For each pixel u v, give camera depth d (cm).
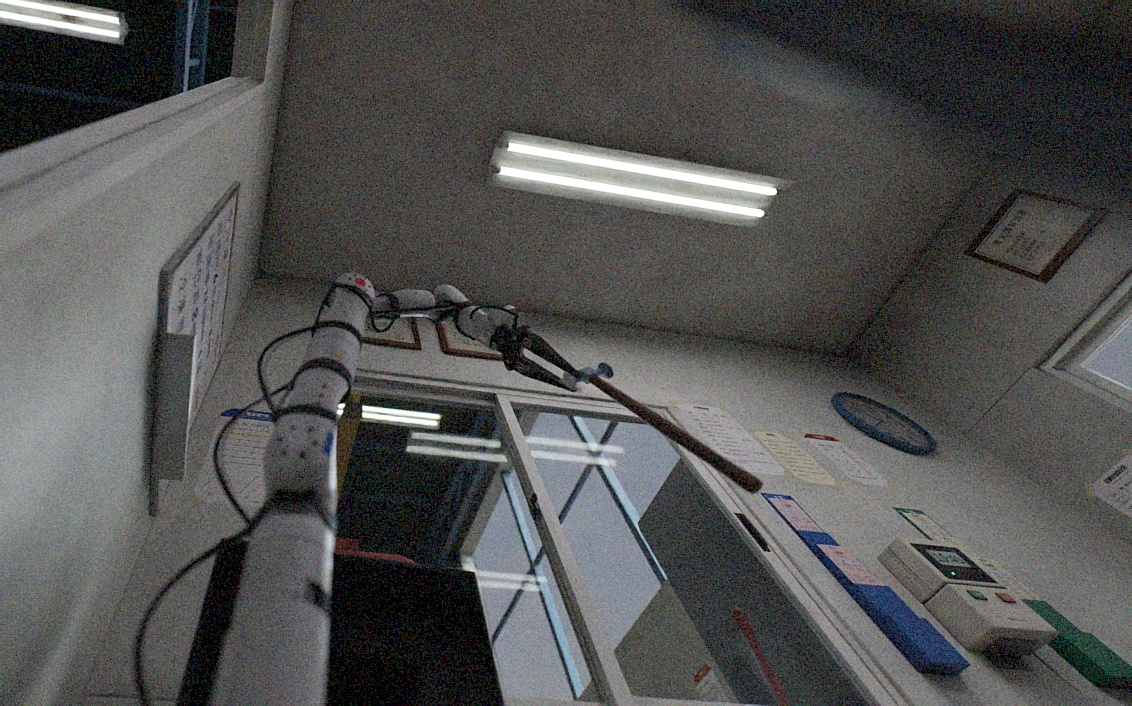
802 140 193.3
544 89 183.1
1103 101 5.7
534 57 178.3
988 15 7.5
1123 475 154.3
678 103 186.3
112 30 354.5
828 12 9.5
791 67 10.5
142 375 78.2
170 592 93.2
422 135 189.4
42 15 349.6
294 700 37.7
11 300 39.6
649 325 228.5
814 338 233.6
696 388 190.0
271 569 46.5
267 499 57.1
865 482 156.2
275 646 40.5
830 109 188.4
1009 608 111.5
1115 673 106.6
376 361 170.8
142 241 66.8
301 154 191.5
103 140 58.3
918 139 194.0
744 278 219.0
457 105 184.9
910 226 209.9
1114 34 6.4
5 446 42.7
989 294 192.4
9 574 47.7
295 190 197.6
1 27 422.9
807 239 211.5
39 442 48.7
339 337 80.5
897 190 202.9
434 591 86.1
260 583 45.5
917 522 143.6
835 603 115.2
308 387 69.0
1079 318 169.6
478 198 200.6
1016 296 185.0
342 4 169.8
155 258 73.7
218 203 107.6
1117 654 115.6
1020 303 183.6
